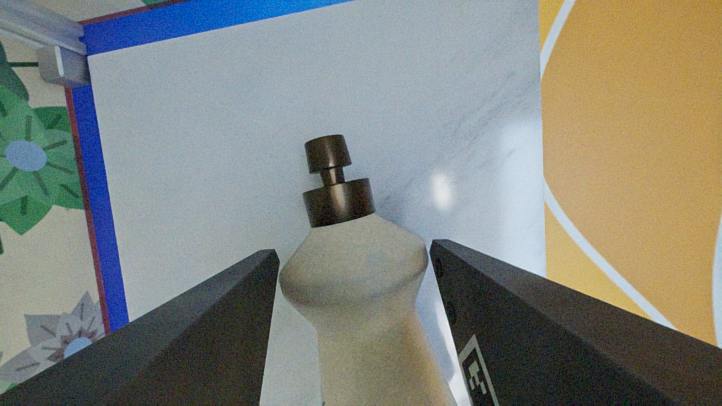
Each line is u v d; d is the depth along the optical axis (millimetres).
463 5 147
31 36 168
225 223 185
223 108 177
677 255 143
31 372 169
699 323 144
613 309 53
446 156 156
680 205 141
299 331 183
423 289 165
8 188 164
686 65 135
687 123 137
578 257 151
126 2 174
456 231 159
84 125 200
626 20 137
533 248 152
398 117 158
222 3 173
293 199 174
